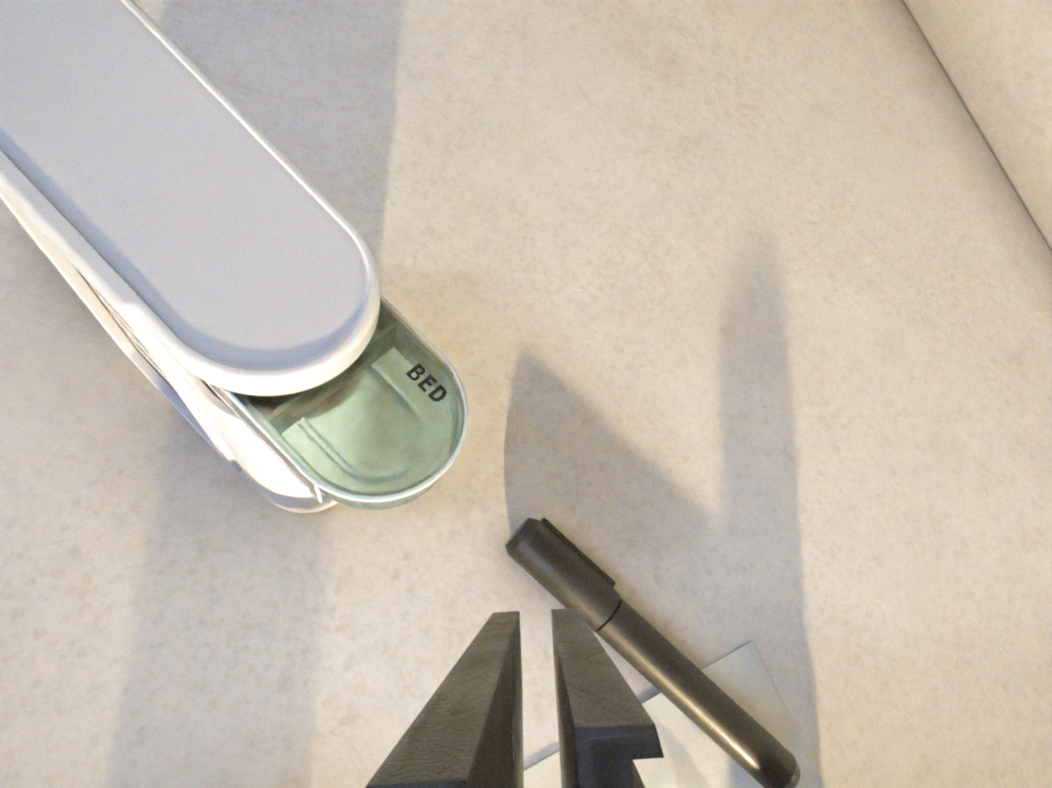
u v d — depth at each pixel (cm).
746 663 24.2
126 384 21.7
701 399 27.8
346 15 29.8
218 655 19.8
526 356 26.2
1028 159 38.2
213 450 21.8
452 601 22.2
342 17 29.7
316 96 27.8
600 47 33.7
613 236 29.6
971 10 39.4
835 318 31.6
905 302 33.3
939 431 30.9
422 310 25.7
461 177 28.4
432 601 22.0
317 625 20.8
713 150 33.3
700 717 21.7
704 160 32.9
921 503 29.1
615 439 26.0
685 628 24.1
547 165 30.0
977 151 39.6
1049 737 26.7
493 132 29.8
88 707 18.5
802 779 23.2
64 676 18.6
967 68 40.3
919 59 41.4
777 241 32.3
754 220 32.4
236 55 27.5
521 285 27.3
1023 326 35.2
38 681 18.4
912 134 38.4
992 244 36.9
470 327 26.0
